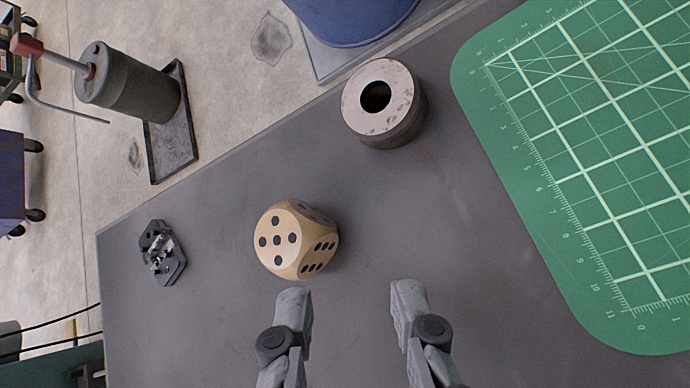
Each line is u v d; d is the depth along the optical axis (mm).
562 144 158
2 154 2173
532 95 166
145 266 304
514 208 166
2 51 2528
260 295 237
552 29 165
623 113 148
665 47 143
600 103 152
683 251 134
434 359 96
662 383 134
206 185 277
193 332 265
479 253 172
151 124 1813
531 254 161
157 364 281
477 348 167
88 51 1500
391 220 196
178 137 1687
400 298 120
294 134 239
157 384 278
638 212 142
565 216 154
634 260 140
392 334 189
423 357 97
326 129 226
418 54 200
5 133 2230
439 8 1073
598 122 152
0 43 2603
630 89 148
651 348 135
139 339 296
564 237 153
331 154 222
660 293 135
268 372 96
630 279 140
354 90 190
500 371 161
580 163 153
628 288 140
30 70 1240
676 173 137
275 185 242
